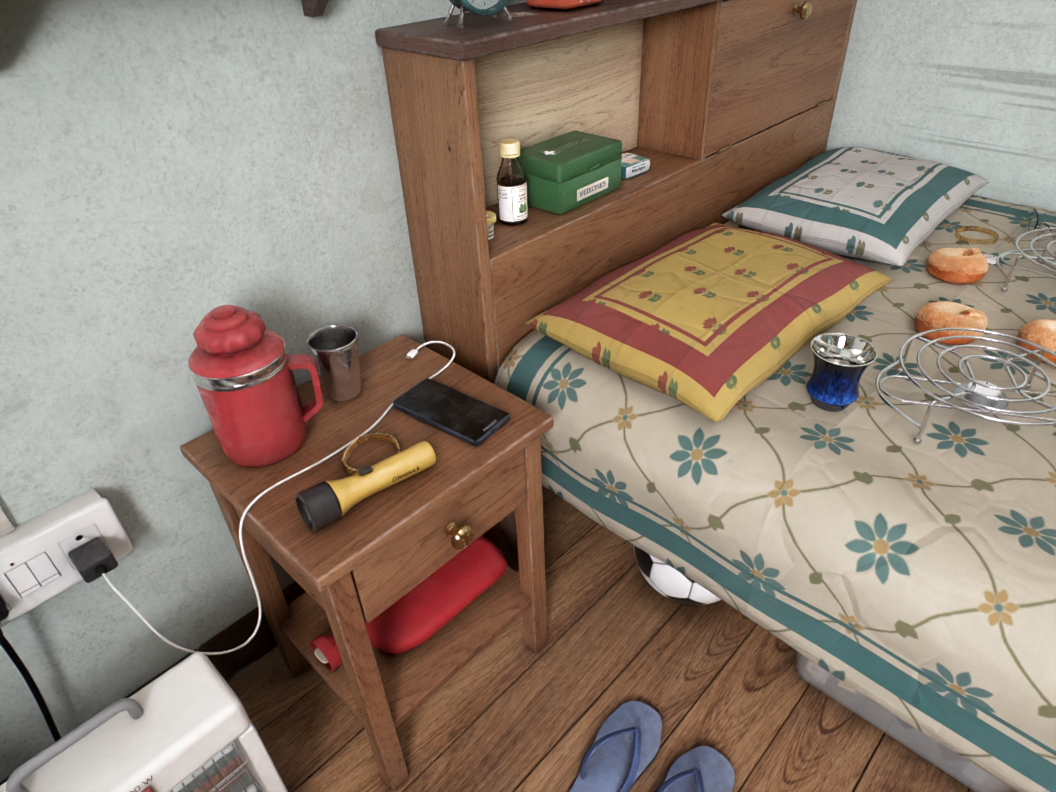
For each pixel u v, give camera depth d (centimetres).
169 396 94.0
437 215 104.9
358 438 92.1
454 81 89.4
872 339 112.2
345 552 77.3
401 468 84.1
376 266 110.9
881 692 84.4
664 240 139.0
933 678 77.9
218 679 83.1
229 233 91.4
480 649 110.2
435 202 103.8
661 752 109.6
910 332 113.5
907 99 162.9
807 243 135.0
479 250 102.0
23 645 92.5
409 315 120.1
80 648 98.8
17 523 86.0
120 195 80.3
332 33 91.1
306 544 78.4
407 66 94.4
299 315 104.0
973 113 155.2
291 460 90.2
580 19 97.2
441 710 116.5
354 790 106.6
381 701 94.3
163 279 87.5
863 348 95.4
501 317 111.4
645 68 137.0
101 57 73.9
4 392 79.4
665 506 96.1
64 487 88.5
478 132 93.2
